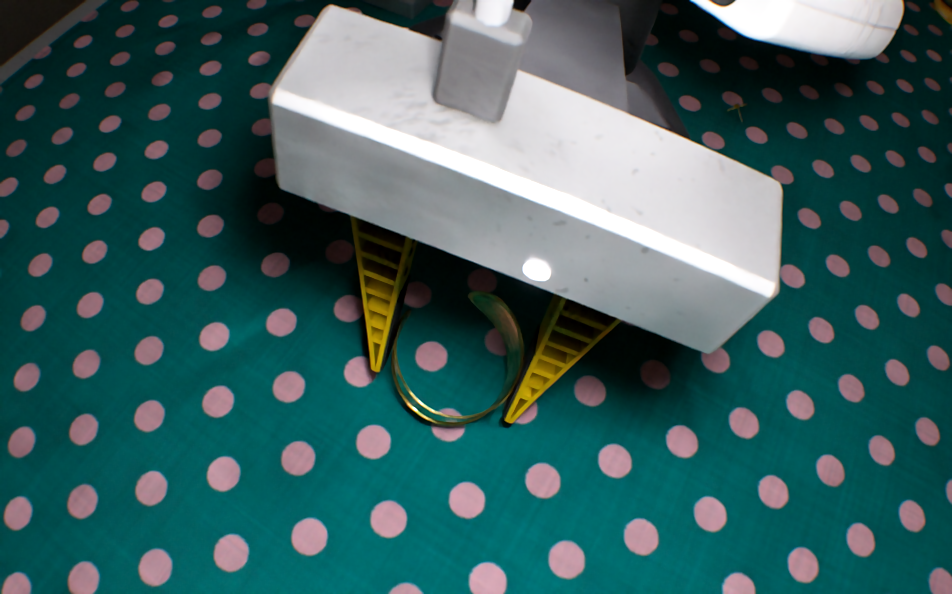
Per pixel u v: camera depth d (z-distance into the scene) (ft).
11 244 1.360
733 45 1.852
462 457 1.165
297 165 0.377
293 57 0.351
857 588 1.057
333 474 1.136
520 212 0.354
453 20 0.301
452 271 1.370
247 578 1.034
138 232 1.390
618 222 0.342
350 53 0.356
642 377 1.263
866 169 1.613
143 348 1.242
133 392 1.192
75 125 1.566
